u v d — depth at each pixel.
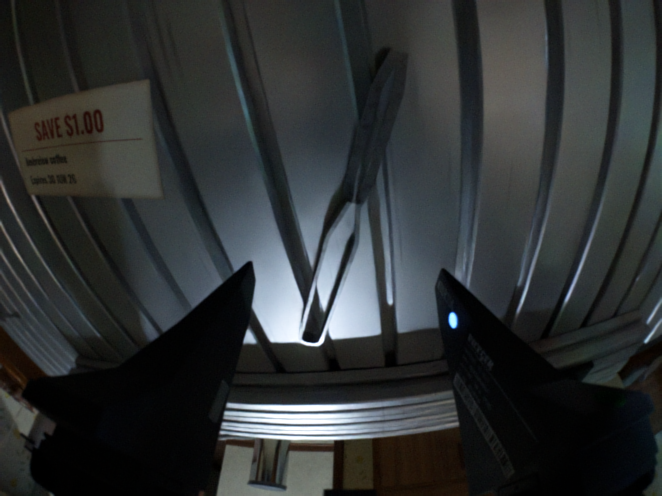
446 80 0.103
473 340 0.080
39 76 0.090
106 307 0.204
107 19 0.082
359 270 0.163
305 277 0.183
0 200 0.136
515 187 0.129
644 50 0.071
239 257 0.160
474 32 0.091
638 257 0.151
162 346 0.067
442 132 0.116
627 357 0.187
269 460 1.740
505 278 0.164
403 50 0.097
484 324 0.079
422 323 0.189
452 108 0.110
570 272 0.170
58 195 0.136
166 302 0.187
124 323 0.208
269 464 1.715
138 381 0.052
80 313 0.210
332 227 0.136
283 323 0.192
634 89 0.086
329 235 0.139
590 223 0.143
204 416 0.073
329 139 0.121
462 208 0.151
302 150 0.124
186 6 0.085
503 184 0.128
